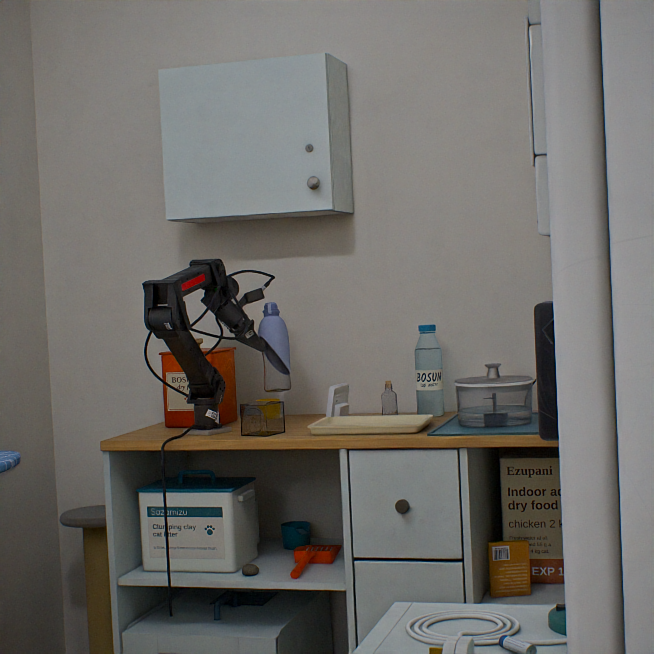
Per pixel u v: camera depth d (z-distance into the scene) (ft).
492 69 10.630
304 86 10.371
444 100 10.754
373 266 10.995
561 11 0.934
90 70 11.638
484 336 10.759
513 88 10.590
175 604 10.817
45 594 11.660
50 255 11.841
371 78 10.919
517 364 10.693
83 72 11.659
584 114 0.933
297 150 10.414
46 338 11.865
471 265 10.760
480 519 9.667
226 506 10.001
